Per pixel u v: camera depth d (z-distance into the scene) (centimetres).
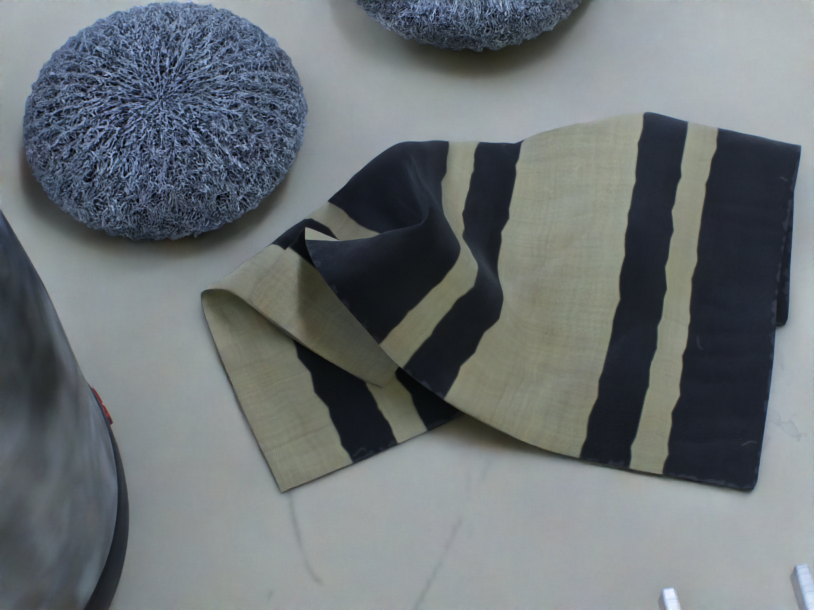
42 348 44.8
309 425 55.1
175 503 53.9
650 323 56.2
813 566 52.7
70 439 46.4
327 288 57.2
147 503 53.9
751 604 52.0
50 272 58.3
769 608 52.0
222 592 52.3
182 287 58.0
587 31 63.8
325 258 54.6
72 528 47.1
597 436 54.7
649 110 61.9
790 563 52.7
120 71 59.6
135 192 57.1
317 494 54.0
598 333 56.5
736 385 55.8
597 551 53.0
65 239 59.0
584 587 52.4
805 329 57.1
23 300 44.0
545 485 54.2
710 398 55.5
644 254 56.8
